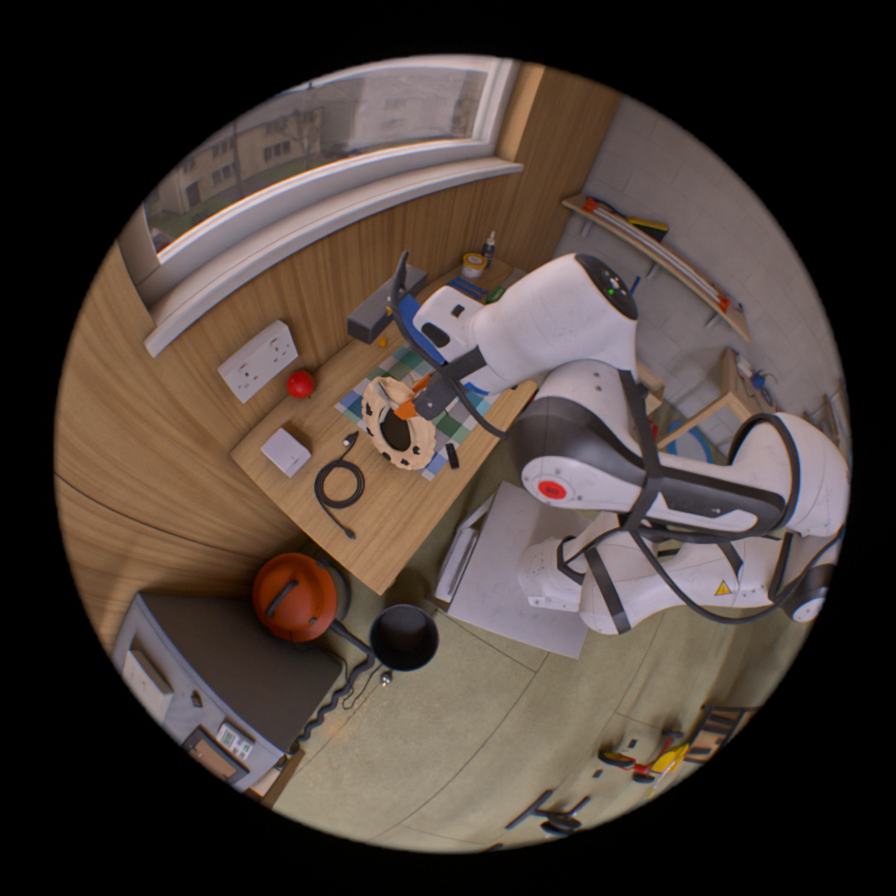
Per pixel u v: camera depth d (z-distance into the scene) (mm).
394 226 581
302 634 903
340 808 783
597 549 457
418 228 650
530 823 829
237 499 706
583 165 1119
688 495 188
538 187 968
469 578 728
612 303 196
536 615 712
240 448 595
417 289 341
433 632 1130
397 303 277
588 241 1642
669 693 1256
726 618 209
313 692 760
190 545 601
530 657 1302
